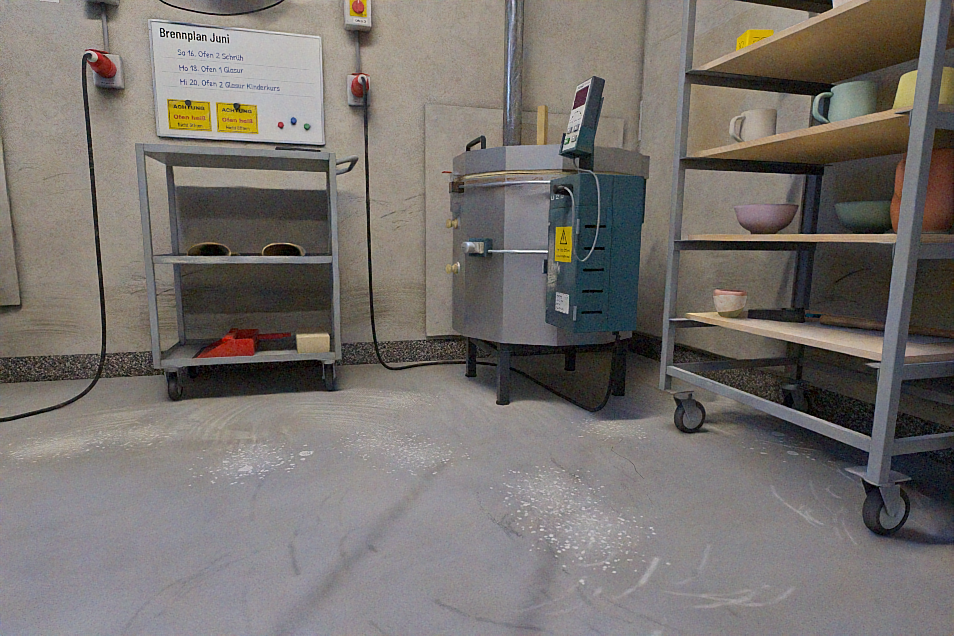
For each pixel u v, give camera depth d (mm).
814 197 1664
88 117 1832
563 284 1633
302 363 2417
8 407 1828
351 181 2358
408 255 2473
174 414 1772
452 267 1994
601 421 1741
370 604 865
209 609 850
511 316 1822
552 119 2536
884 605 874
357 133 2336
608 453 1483
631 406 1901
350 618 833
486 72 2445
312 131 2276
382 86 2335
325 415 1776
